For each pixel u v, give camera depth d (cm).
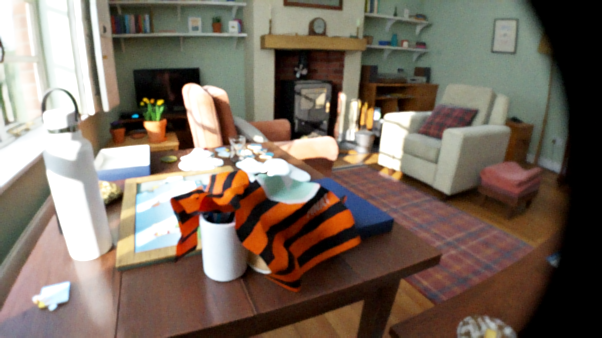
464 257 147.7
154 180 76.3
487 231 170.2
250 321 35.7
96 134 190.3
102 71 159.1
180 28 318.1
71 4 138.7
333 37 321.7
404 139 235.5
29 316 33.3
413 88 409.0
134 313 35.3
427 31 417.0
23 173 75.1
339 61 364.7
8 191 70.5
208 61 340.1
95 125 190.0
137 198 65.6
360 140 332.2
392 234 51.9
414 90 407.7
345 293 40.2
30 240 66.7
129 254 45.5
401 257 45.4
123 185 75.2
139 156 98.6
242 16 335.7
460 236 167.3
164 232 52.1
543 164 281.8
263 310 36.1
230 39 340.0
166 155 100.1
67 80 148.4
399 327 62.3
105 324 33.4
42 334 30.9
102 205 46.4
